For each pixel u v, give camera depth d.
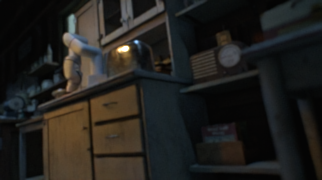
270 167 0.881
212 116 1.464
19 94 3.057
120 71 1.168
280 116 0.597
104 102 1.175
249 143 1.104
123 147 1.051
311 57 0.573
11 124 2.477
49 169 1.566
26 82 3.555
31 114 3.283
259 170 0.892
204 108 1.416
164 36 1.671
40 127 1.974
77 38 1.492
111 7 1.889
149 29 1.412
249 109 1.310
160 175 0.992
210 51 1.149
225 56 1.099
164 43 1.707
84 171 1.270
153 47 1.782
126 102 1.058
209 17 1.385
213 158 1.065
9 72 4.568
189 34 1.475
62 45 2.952
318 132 0.961
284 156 0.587
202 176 1.238
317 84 0.561
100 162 1.163
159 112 1.078
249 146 1.104
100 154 1.200
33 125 2.082
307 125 0.989
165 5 1.335
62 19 3.047
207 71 1.149
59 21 3.007
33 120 2.013
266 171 0.874
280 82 0.602
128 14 1.530
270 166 0.900
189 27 1.496
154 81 1.100
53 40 3.177
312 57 0.572
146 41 1.724
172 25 1.338
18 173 2.462
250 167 0.926
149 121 1.013
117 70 1.181
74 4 2.832
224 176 1.432
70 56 1.523
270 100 0.616
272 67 0.618
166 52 1.688
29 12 3.914
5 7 4.415
